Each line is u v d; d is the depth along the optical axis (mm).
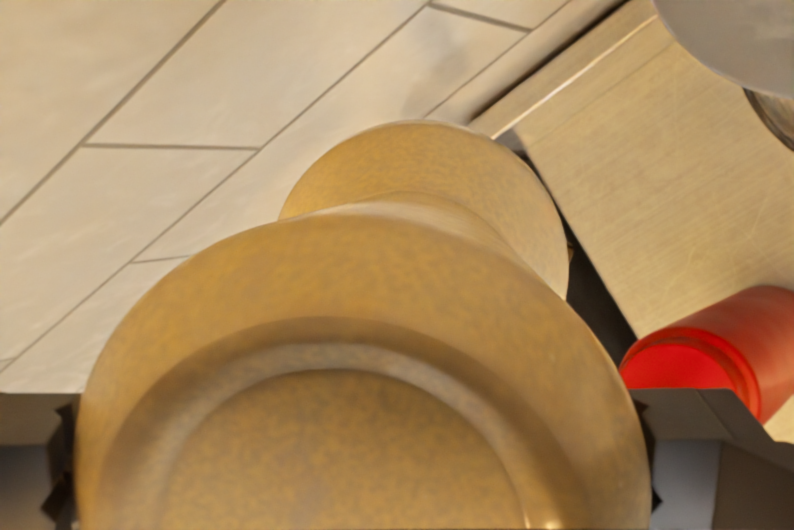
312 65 385
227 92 370
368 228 115
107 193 400
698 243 538
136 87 334
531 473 112
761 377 379
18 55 286
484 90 514
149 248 482
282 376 113
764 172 517
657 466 125
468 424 113
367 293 109
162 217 453
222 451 117
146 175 402
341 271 111
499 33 452
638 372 380
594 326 607
